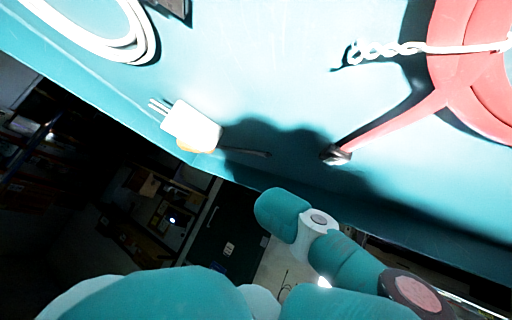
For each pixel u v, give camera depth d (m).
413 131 0.096
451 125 0.084
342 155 0.132
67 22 0.139
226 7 0.079
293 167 0.225
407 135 0.100
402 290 0.054
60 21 0.142
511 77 0.059
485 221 0.147
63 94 3.252
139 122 0.276
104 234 2.702
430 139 0.096
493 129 0.072
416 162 0.118
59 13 0.137
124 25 0.119
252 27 0.082
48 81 2.844
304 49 0.081
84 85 0.220
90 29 0.140
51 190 3.087
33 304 2.562
